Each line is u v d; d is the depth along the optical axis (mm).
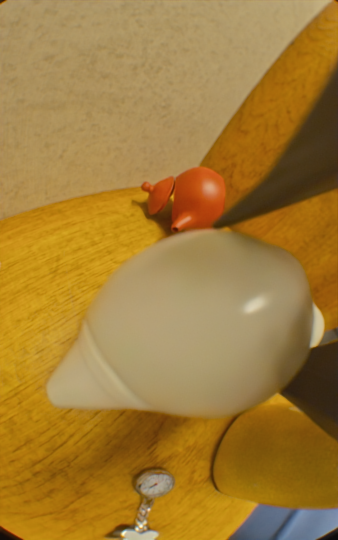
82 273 124
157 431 82
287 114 146
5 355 66
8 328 76
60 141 100
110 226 162
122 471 54
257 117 176
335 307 201
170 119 152
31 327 85
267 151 195
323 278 207
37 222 125
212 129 207
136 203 199
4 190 92
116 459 59
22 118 60
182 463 70
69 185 145
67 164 124
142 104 116
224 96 152
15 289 91
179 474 63
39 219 128
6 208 105
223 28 51
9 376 61
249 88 151
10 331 76
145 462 64
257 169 218
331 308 207
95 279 127
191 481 60
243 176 237
